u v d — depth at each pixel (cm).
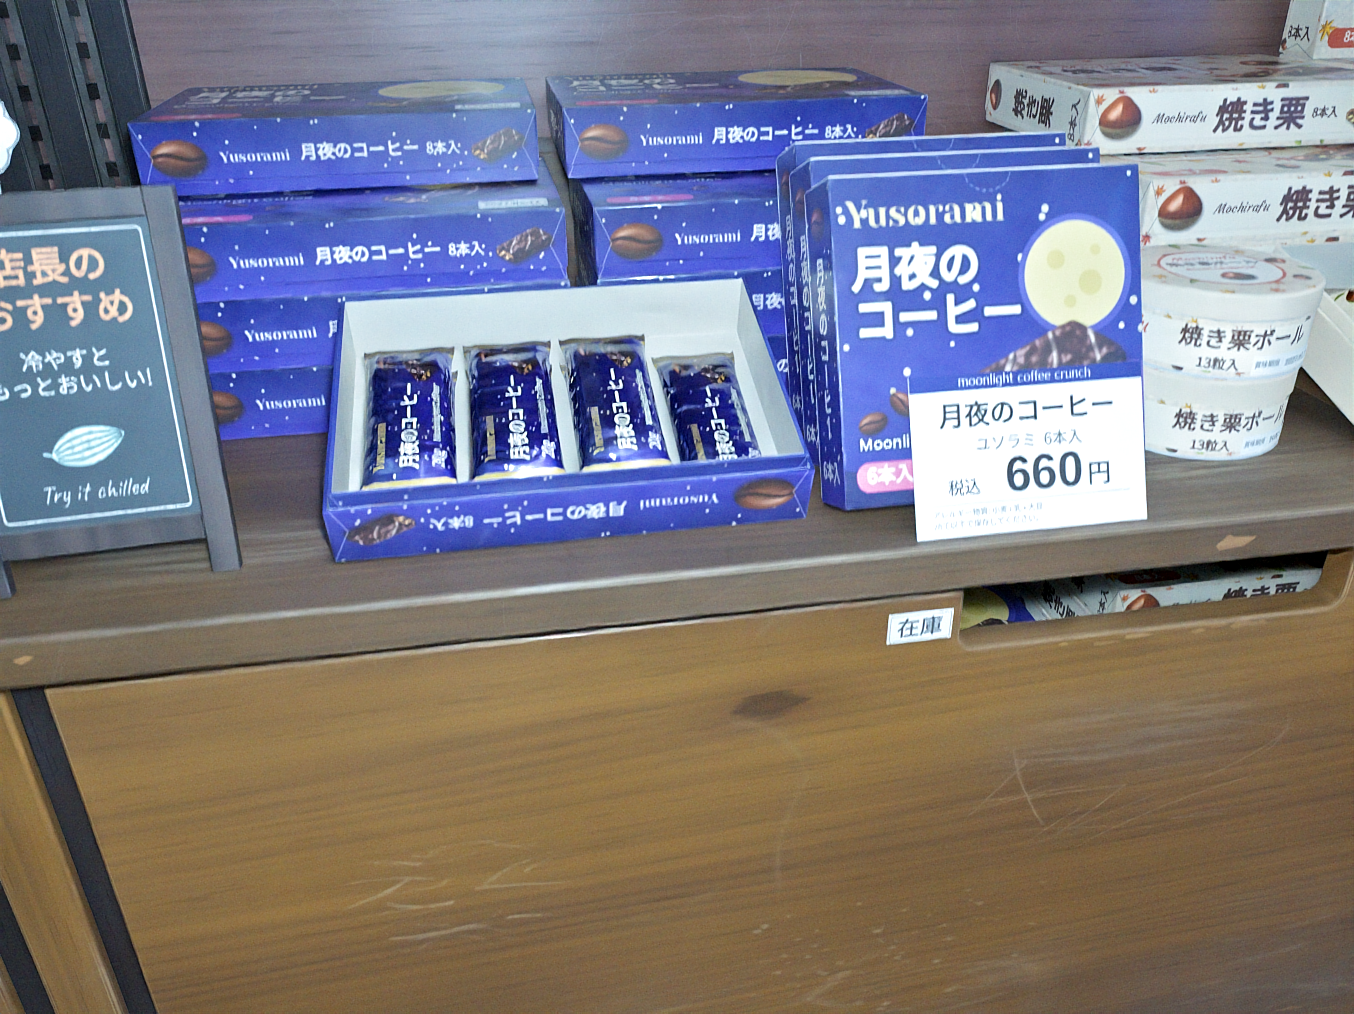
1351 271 66.8
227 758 52.1
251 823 54.1
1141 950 71.2
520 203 59.6
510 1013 63.6
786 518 52.4
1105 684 59.7
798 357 59.3
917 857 63.5
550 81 73.1
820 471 54.0
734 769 57.9
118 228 44.6
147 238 44.9
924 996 69.5
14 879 52.9
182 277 45.4
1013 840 64.2
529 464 49.5
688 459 52.5
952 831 63.0
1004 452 51.1
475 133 62.4
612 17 76.4
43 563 49.8
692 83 71.7
